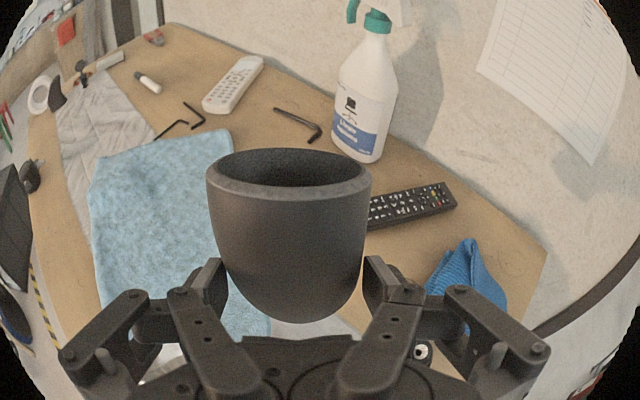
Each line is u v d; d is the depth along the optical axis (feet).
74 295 0.956
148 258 1.104
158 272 1.073
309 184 0.541
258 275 0.381
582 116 0.828
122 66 2.144
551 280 1.356
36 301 2.900
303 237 0.347
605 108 0.688
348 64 1.241
